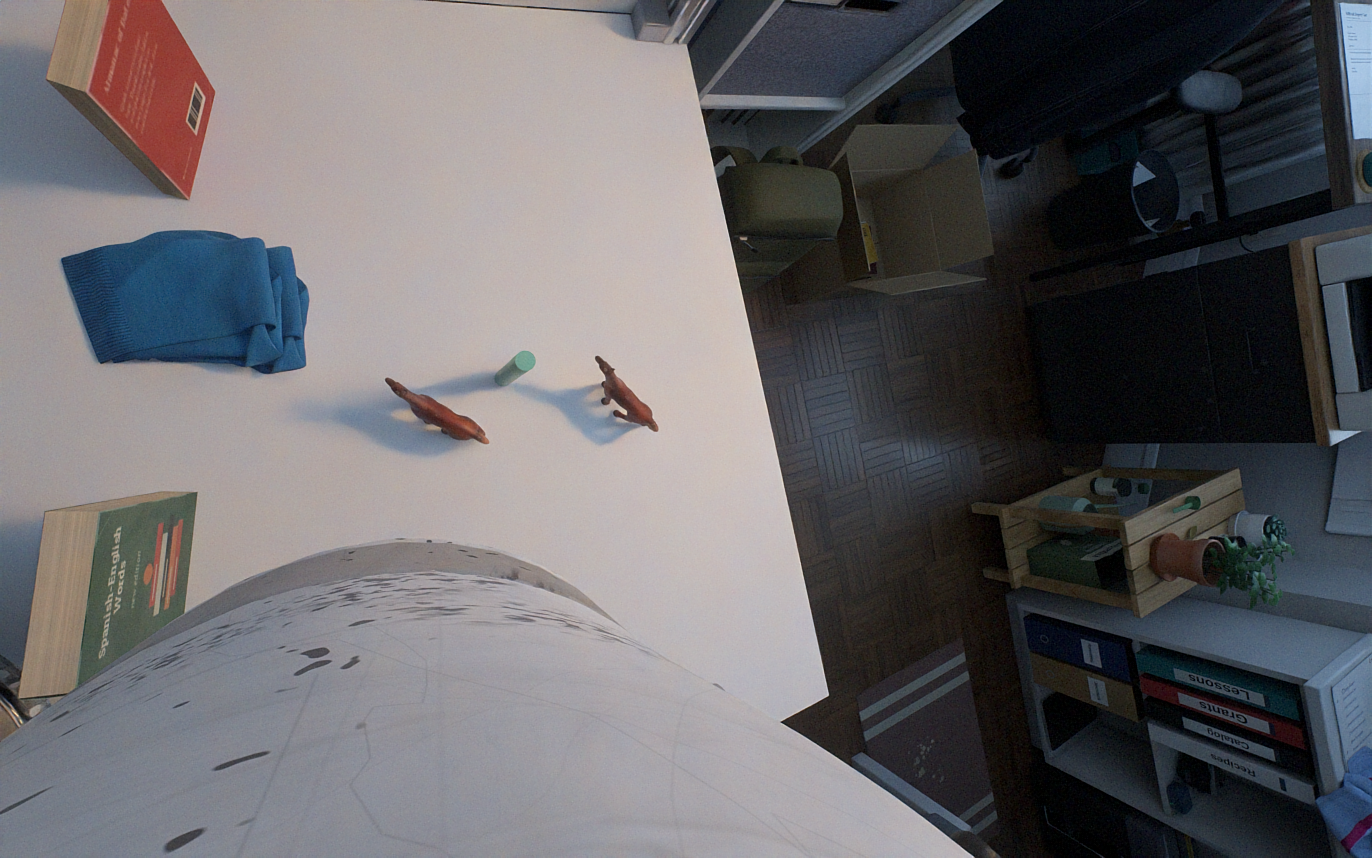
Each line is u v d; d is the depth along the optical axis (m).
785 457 1.558
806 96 1.138
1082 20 1.227
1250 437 1.472
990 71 1.408
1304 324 1.337
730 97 1.068
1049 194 2.050
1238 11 1.022
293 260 0.474
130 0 0.342
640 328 0.605
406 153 0.517
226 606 0.057
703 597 0.626
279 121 0.478
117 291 0.421
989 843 1.838
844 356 1.650
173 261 0.432
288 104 0.481
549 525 0.561
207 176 0.458
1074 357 1.805
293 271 0.471
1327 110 1.313
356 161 0.500
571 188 0.578
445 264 0.528
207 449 0.453
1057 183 2.070
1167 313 1.567
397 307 0.511
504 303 0.549
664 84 0.623
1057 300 1.813
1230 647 1.387
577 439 0.574
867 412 1.679
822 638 1.593
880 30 0.950
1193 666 1.420
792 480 1.566
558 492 0.565
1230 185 2.088
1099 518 1.494
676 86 0.629
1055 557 1.670
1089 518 1.517
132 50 0.351
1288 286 1.355
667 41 0.620
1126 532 1.419
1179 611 1.579
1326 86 1.308
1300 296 1.333
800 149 1.360
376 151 0.507
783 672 0.665
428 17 0.528
